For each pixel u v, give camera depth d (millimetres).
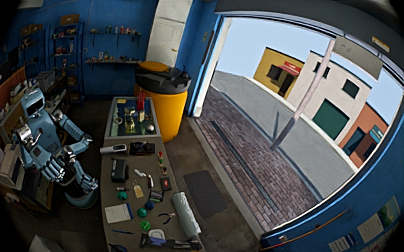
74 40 1442
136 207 639
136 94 1841
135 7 1831
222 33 2284
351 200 492
